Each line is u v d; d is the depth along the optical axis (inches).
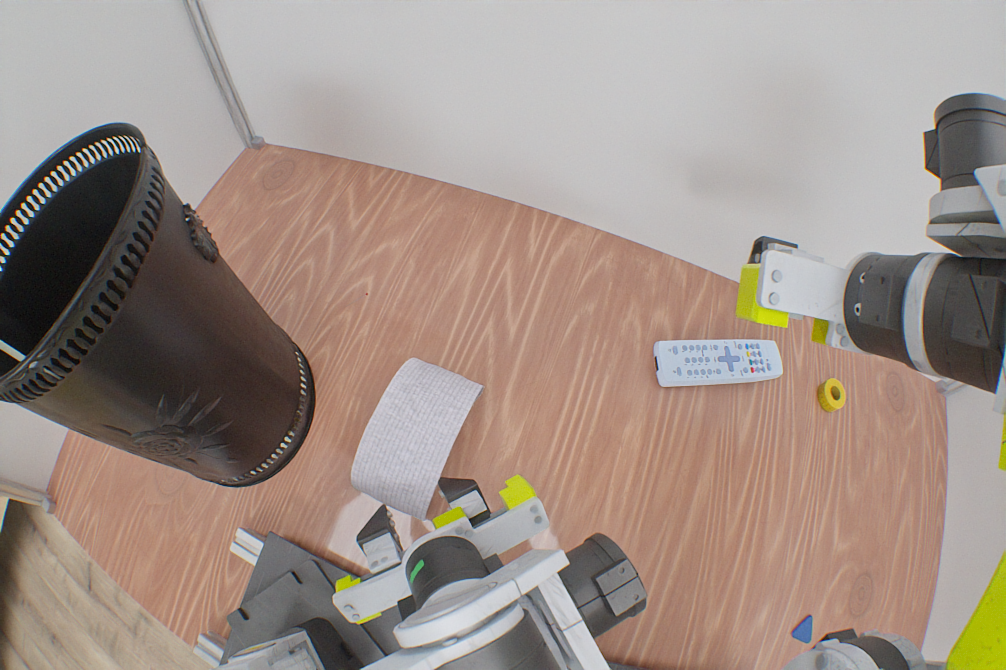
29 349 9.04
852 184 14.02
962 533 14.14
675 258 23.24
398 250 22.88
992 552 10.85
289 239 23.14
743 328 21.55
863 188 13.83
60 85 11.13
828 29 9.39
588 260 22.93
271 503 17.31
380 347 20.57
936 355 4.60
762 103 13.41
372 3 15.36
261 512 17.10
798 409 19.65
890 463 18.18
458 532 10.96
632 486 18.14
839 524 16.96
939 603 13.41
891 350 5.93
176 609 14.66
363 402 19.44
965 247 4.17
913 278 5.08
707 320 21.67
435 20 15.55
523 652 5.04
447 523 11.21
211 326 10.93
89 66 12.23
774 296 7.22
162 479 17.27
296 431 17.55
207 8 16.61
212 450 13.07
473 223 23.73
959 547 13.91
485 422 19.24
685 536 17.16
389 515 13.55
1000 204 2.70
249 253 22.73
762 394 19.99
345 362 20.21
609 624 7.98
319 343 20.57
